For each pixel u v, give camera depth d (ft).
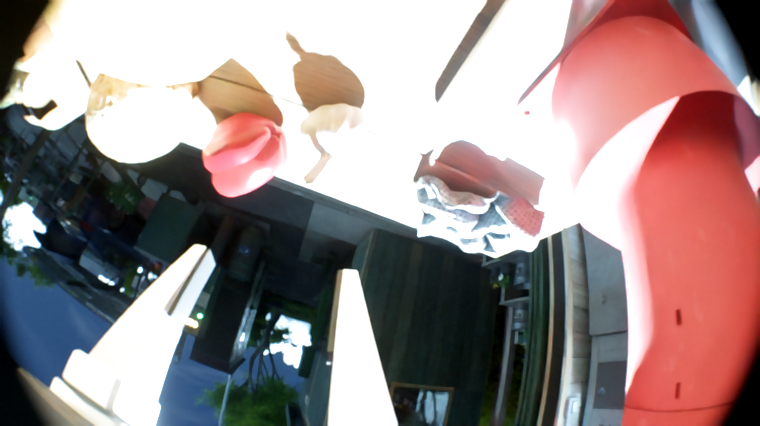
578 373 2.743
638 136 0.223
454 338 7.236
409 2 0.402
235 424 37.743
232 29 0.257
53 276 11.756
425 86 0.580
